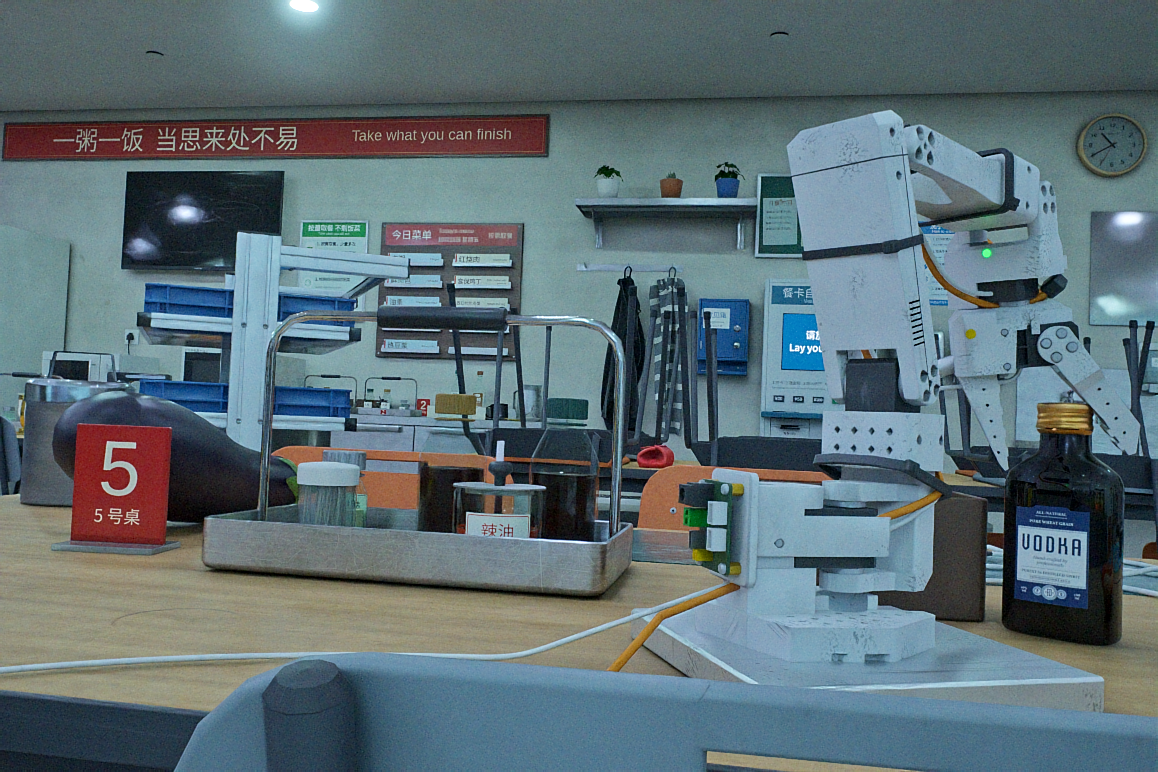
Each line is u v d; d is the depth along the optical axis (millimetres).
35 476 1062
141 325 1845
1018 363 583
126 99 5543
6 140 5841
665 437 3204
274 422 1936
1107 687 469
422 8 4130
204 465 883
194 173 5526
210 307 1909
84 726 384
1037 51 4314
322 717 191
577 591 638
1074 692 415
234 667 439
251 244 1882
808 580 458
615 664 417
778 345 4627
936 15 3987
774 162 5028
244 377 1872
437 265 5280
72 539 777
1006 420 4770
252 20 4334
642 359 5080
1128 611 683
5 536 820
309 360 5439
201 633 502
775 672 405
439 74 4923
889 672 413
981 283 592
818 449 2405
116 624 514
